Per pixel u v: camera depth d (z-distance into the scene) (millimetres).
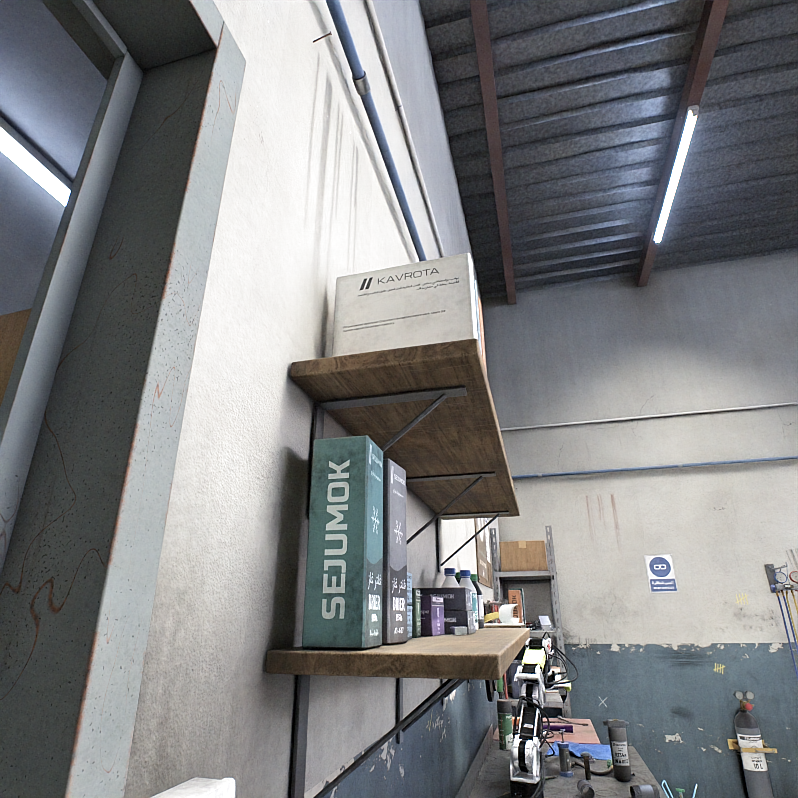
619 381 4506
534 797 1450
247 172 645
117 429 416
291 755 603
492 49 2881
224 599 509
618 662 3729
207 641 476
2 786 329
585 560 4043
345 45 1051
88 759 335
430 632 945
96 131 538
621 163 3631
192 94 570
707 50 2748
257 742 537
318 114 929
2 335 820
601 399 4488
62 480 411
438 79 3044
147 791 385
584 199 3949
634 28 2772
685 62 2955
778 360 4221
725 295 4544
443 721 1445
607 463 4275
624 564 3961
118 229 513
